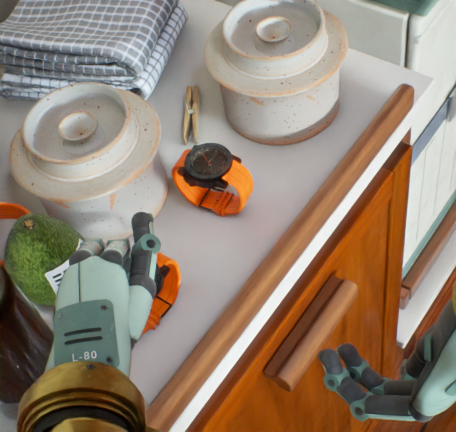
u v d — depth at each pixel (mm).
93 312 424
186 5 879
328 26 713
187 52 831
